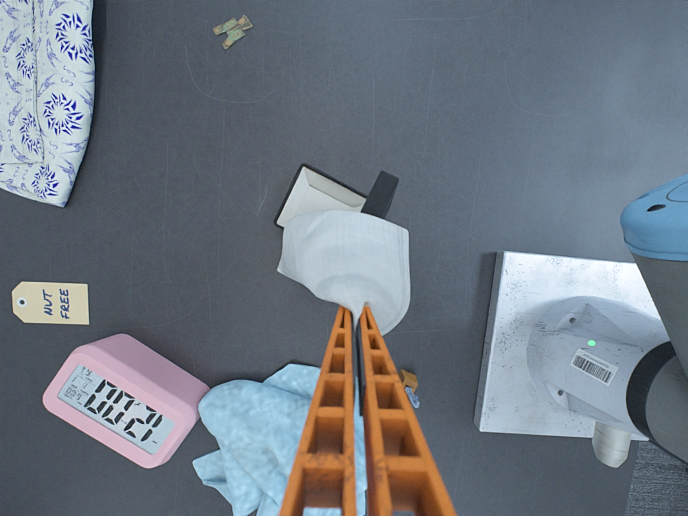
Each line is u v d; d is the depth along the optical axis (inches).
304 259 5.39
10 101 9.59
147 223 10.42
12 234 10.26
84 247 10.40
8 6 9.34
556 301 10.68
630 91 10.70
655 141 10.91
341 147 10.46
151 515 11.46
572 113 10.69
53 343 10.67
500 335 10.71
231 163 10.35
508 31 10.32
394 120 10.44
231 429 9.53
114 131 10.08
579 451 11.99
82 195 10.24
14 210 10.19
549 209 10.98
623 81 10.65
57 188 9.65
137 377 9.26
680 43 10.61
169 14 9.81
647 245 4.94
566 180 10.91
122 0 9.71
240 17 9.91
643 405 7.27
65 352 10.72
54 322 10.57
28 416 10.89
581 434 11.23
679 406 6.50
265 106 10.22
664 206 4.87
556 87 10.57
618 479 12.19
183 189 10.36
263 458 9.98
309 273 4.96
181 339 10.86
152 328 10.78
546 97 10.59
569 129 10.74
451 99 10.46
